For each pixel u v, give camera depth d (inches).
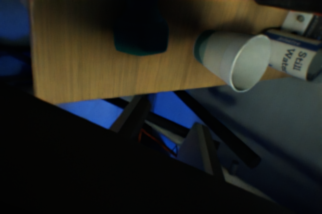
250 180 31.14
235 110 31.81
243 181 19.22
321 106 23.06
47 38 8.62
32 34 8.34
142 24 8.39
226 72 10.72
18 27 32.27
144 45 8.58
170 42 11.87
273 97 27.07
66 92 10.00
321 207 24.17
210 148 3.41
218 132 21.96
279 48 14.14
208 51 11.67
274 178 28.20
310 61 12.79
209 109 35.88
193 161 3.30
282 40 14.18
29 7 8.01
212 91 34.91
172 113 44.09
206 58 11.89
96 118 33.54
